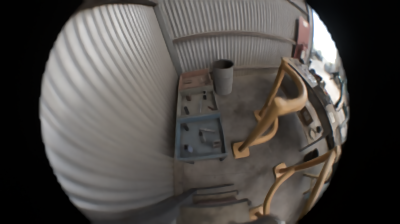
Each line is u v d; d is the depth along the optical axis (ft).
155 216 0.666
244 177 3.155
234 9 3.044
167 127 3.605
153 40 2.966
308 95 2.204
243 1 2.419
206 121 3.326
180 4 2.914
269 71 6.377
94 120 0.882
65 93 0.369
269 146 3.627
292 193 1.477
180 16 3.531
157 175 2.103
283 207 1.187
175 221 1.667
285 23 2.568
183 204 1.479
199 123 3.334
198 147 2.837
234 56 5.655
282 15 2.157
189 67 6.324
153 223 0.495
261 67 5.810
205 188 3.087
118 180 0.961
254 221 0.366
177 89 5.807
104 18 0.657
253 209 1.917
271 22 3.047
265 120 1.618
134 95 1.951
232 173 3.420
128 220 0.330
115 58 1.338
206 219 1.027
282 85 4.507
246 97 5.682
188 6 3.067
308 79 2.119
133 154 1.542
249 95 5.724
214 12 3.370
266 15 2.750
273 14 2.466
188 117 3.149
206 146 2.807
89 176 0.470
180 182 2.802
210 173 3.642
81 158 0.471
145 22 2.262
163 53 3.961
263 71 6.463
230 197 2.011
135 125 1.875
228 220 0.906
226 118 5.139
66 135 0.327
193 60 5.955
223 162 3.828
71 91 0.464
